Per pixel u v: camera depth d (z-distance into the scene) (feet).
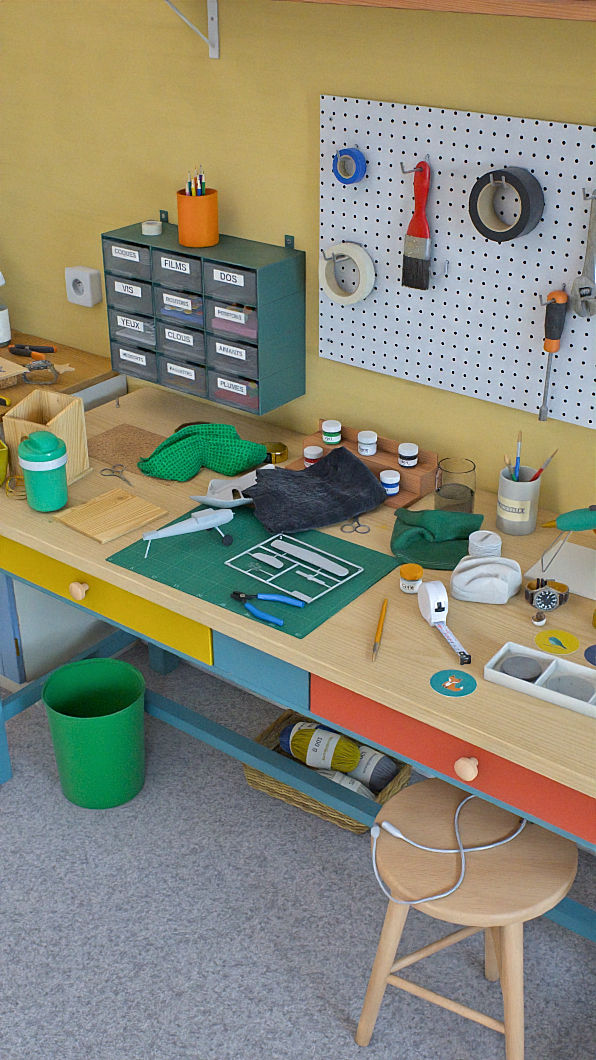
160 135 8.228
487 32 6.505
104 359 9.381
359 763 8.683
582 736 5.468
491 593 6.412
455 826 6.271
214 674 10.067
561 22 6.237
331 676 5.984
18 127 9.073
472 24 6.540
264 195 7.869
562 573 6.701
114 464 7.997
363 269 7.363
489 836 6.223
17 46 8.754
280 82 7.456
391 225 7.258
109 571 6.801
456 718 5.590
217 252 7.816
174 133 8.144
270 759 8.235
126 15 8.013
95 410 8.828
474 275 7.035
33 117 8.932
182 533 6.923
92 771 8.452
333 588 6.593
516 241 6.784
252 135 7.745
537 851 6.126
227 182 8.020
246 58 7.546
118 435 8.410
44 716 9.614
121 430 8.485
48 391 7.782
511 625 6.277
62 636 9.665
